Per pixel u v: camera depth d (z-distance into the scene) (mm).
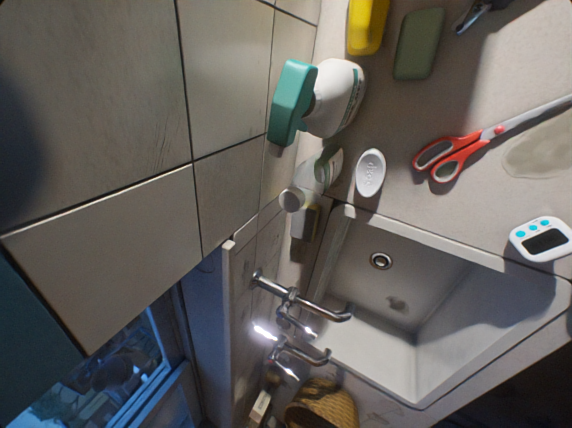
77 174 158
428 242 475
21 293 155
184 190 251
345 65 289
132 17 155
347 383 868
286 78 209
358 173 454
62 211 160
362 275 908
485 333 550
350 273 930
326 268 719
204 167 268
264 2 263
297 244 649
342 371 846
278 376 1031
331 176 409
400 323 936
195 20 194
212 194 299
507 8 298
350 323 932
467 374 589
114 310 225
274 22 287
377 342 882
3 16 108
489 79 333
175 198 244
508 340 498
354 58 391
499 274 577
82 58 140
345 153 472
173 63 190
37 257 155
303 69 203
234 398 833
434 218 453
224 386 705
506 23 304
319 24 390
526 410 1625
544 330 462
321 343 854
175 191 240
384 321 957
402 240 766
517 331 480
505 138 354
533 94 322
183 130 222
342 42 388
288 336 899
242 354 718
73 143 150
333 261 888
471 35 322
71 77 138
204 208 295
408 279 824
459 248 453
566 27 283
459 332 646
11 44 115
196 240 302
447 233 456
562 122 322
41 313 170
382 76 385
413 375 801
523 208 385
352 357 827
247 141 328
